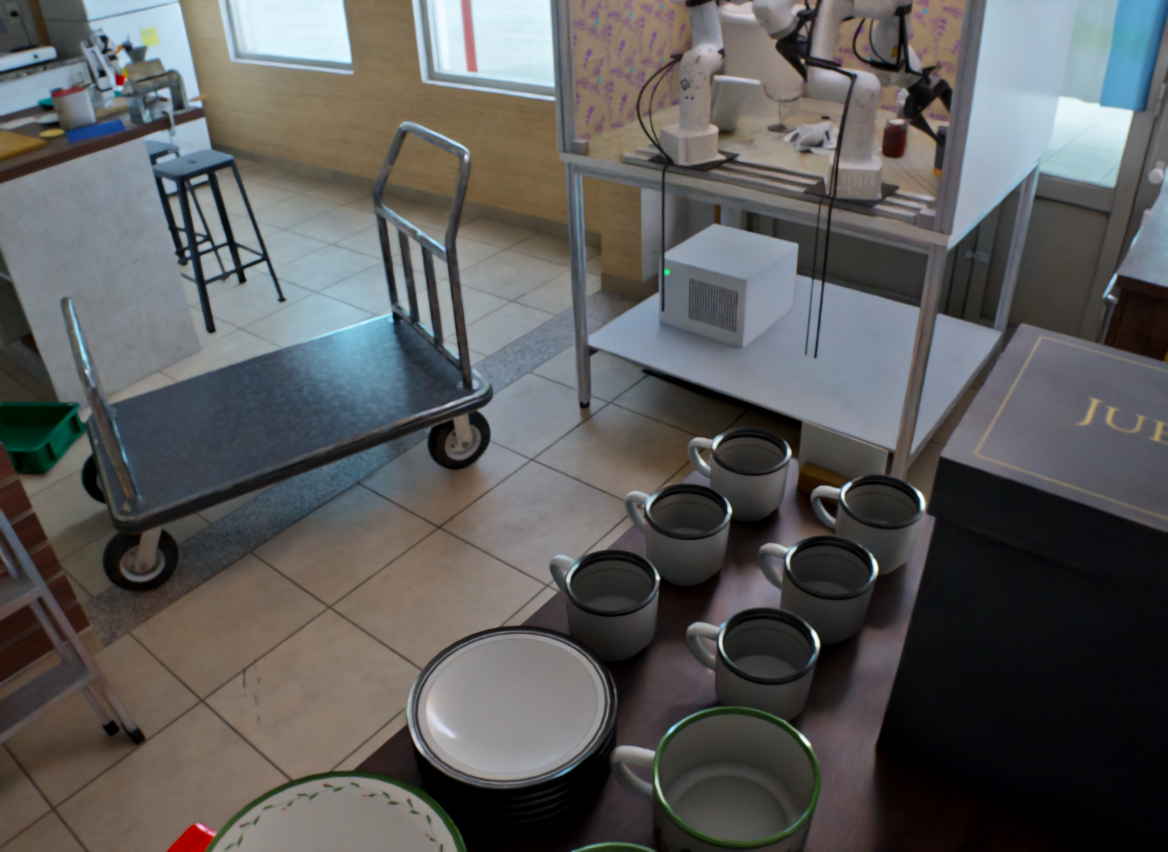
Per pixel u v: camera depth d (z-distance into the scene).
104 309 3.135
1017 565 0.414
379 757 0.544
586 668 0.528
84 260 3.013
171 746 1.945
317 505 2.664
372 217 4.658
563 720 0.504
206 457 2.381
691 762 0.506
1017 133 2.179
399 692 2.067
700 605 0.642
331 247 4.344
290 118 5.188
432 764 0.474
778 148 2.514
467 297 3.790
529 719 0.506
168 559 2.355
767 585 0.655
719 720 0.493
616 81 2.655
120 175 3.014
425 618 2.264
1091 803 0.451
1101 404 0.437
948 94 2.186
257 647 2.196
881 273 3.395
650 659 0.603
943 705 0.484
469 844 0.493
